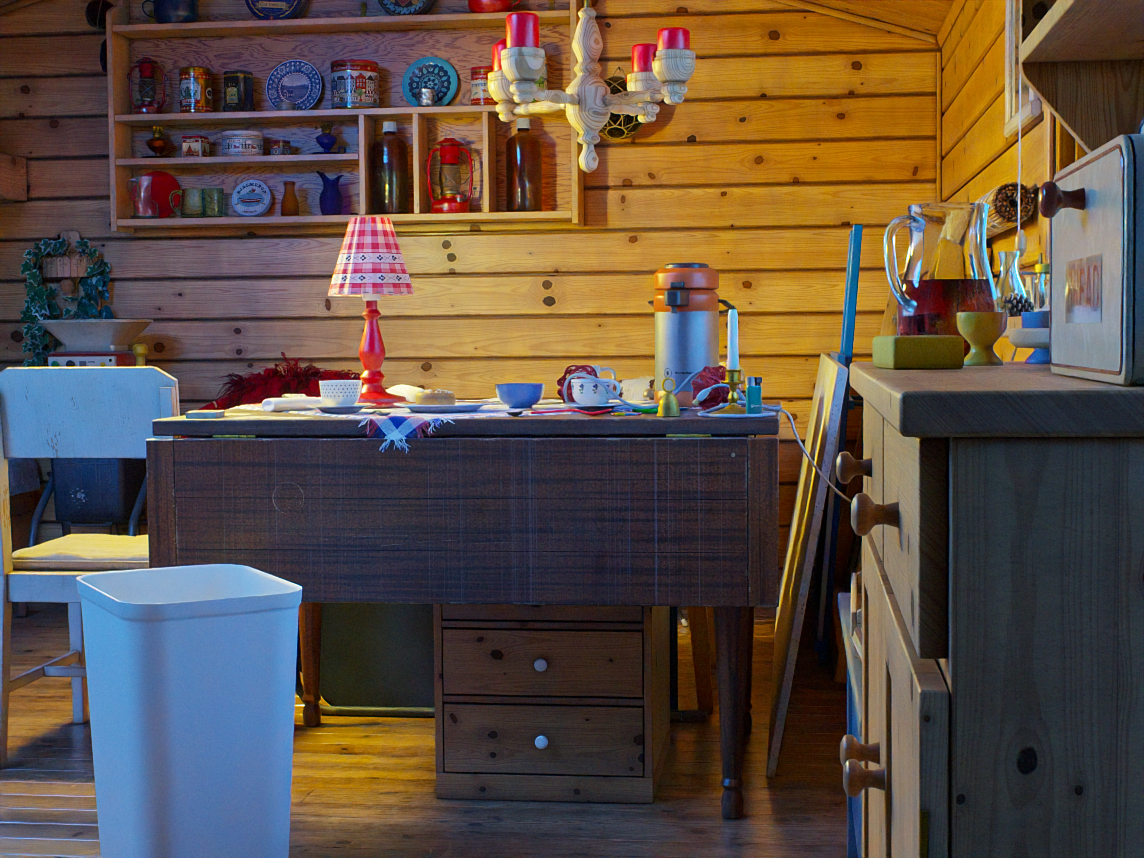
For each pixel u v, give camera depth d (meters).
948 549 1.068
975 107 4.552
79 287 5.982
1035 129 3.423
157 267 5.942
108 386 3.568
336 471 3.159
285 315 5.894
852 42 5.603
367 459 3.151
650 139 5.703
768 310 5.685
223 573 3.006
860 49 5.603
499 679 3.319
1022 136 3.708
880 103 5.602
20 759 3.691
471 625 3.322
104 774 2.794
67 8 5.933
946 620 1.068
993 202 3.417
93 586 2.904
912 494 1.119
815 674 4.519
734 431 3.097
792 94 5.637
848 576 5.349
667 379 3.169
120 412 3.573
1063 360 1.289
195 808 2.645
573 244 5.755
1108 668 1.036
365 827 3.159
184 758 2.629
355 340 5.868
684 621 5.254
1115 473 1.029
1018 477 1.036
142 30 5.745
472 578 3.138
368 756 3.689
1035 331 1.463
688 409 3.411
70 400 3.583
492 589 3.134
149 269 5.947
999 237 4.030
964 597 1.044
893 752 1.411
